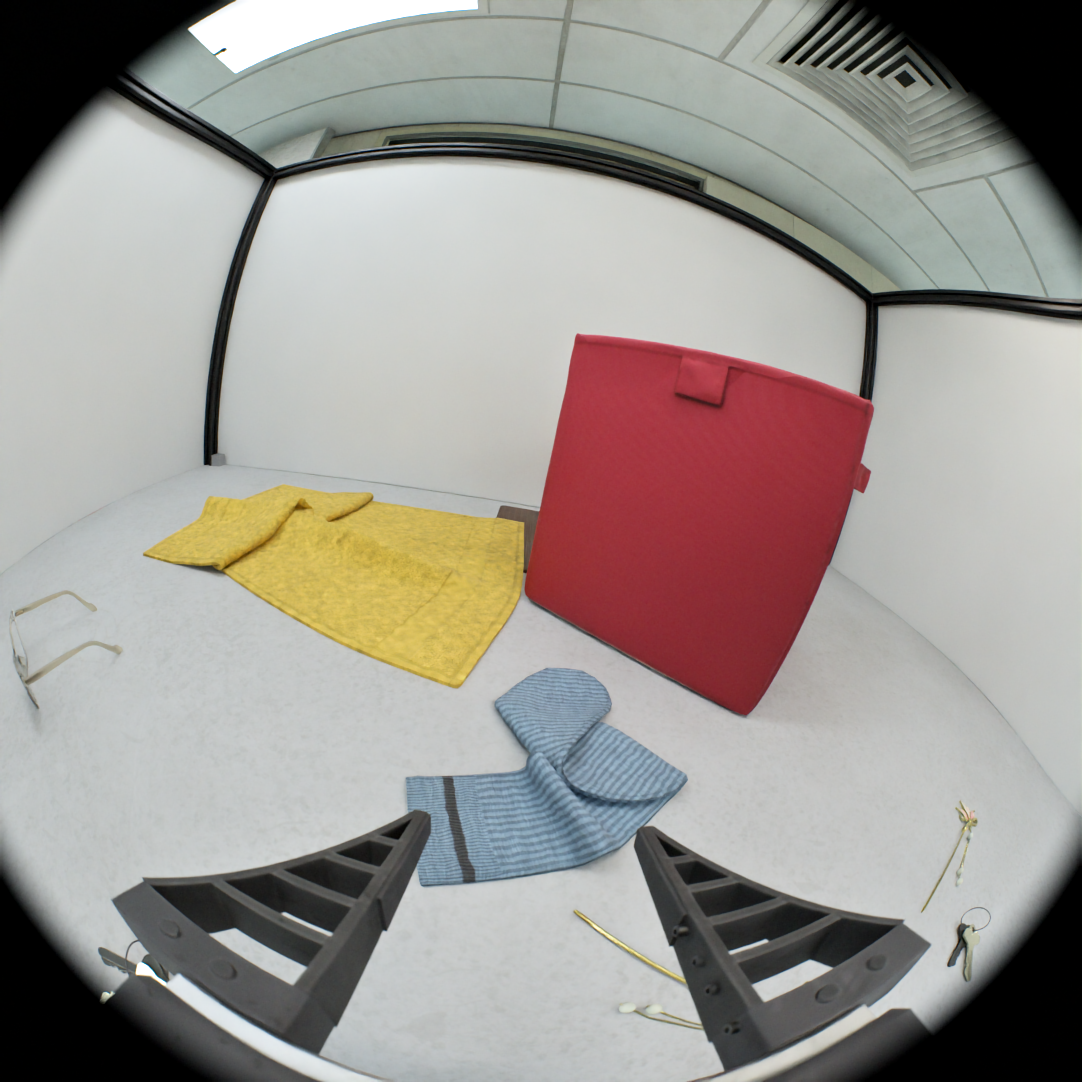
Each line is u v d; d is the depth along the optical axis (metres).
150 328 0.392
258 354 0.679
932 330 0.460
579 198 0.606
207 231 0.405
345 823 0.161
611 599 0.375
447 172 0.564
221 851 0.106
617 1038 0.053
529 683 0.311
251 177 0.415
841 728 0.287
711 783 0.232
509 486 0.825
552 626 0.411
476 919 0.126
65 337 0.154
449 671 0.307
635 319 0.712
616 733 0.256
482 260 0.655
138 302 0.319
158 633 0.231
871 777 0.216
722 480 0.287
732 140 0.535
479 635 0.364
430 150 0.512
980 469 0.389
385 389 0.740
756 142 0.496
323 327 0.678
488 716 0.273
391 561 0.432
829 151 0.352
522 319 0.706
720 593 0.304
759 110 0.339
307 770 0.186
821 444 0.231
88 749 0.090
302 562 0.416
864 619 0.573
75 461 0.286
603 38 0.224
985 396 0.337
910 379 0.583
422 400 0.753
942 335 0.429
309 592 0.363
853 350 0.721
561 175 0.581
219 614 0.290
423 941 0.107
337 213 0.575
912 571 0.599
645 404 0.317
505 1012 0.072
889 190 0.332
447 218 0.612
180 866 0.078
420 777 0.204
